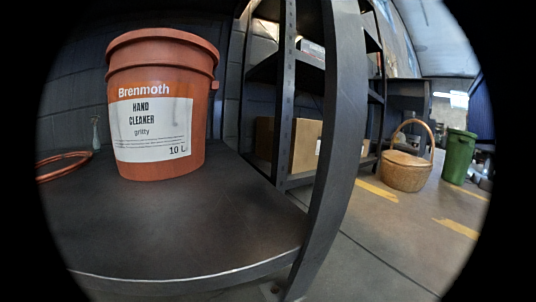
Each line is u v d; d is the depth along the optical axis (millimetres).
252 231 139
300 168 532
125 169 189
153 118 187
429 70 4117
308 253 118
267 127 635
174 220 135
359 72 91
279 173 432
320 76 574
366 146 825
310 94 915
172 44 167
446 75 3400
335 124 87
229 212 168
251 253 109
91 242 55
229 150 481
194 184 228
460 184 452
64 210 58
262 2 490
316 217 104
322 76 569
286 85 375
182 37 166
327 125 145
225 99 624
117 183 174
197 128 273
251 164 630
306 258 120
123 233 89
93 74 310
